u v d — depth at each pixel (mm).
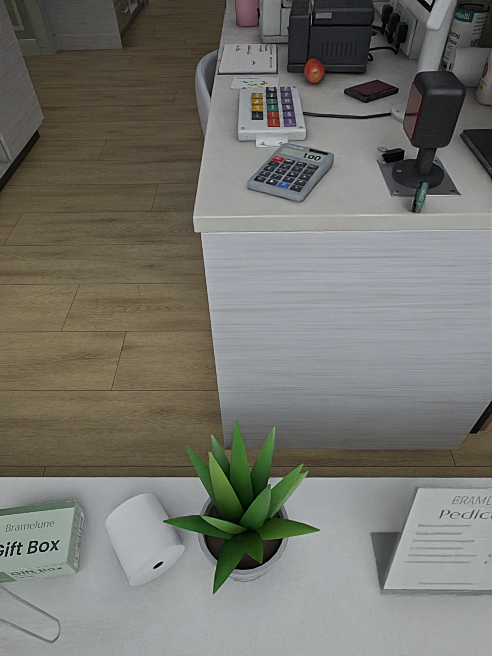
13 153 2214
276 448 1237
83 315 1613
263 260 747
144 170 2321
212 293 805
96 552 604
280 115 880
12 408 1351
